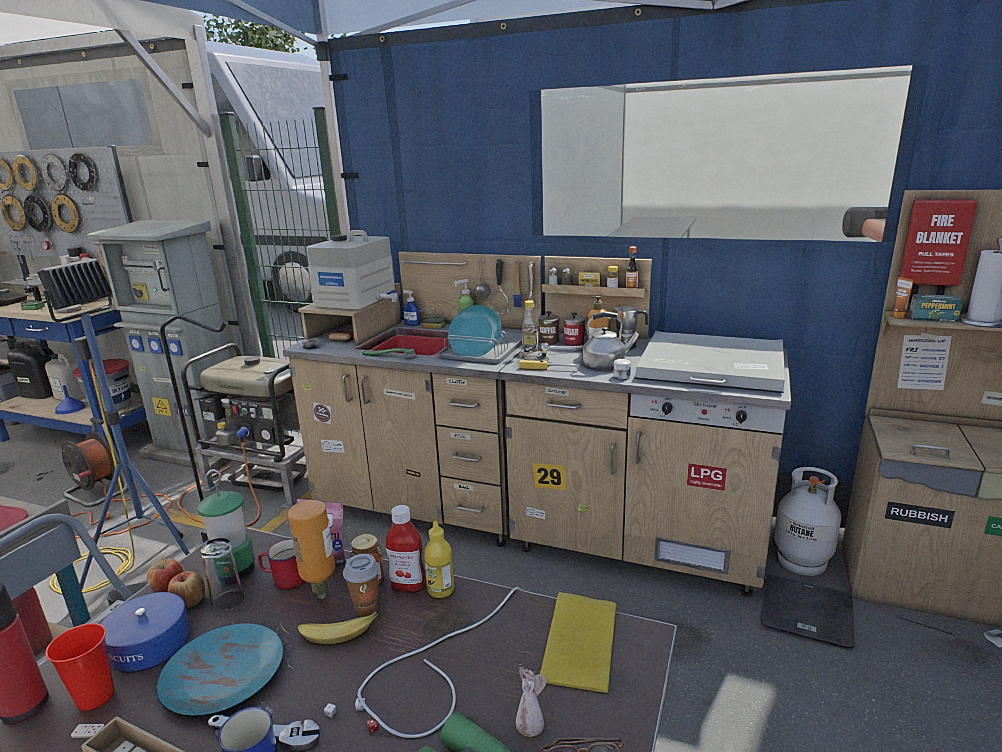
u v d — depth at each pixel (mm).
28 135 7321
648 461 2350
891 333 2387
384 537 2906
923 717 1928
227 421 3358
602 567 2648
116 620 1313
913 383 2417
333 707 1155
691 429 2246
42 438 4056
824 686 2048
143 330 3455
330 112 2991
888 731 1888
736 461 2226
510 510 2658
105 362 3837
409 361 2584
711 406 2191
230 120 3252
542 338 2728
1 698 1146
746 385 2166
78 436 4064
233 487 3383
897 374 2427
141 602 1363
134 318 3449
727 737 1890
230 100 6181
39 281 3818
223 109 6240
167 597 1375
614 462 2403
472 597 1440
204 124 3232
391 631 1350
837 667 2117
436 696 1188
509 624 1356
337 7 2857
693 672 2120
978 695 1994
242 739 1086
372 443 2808
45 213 3761
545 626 1346
